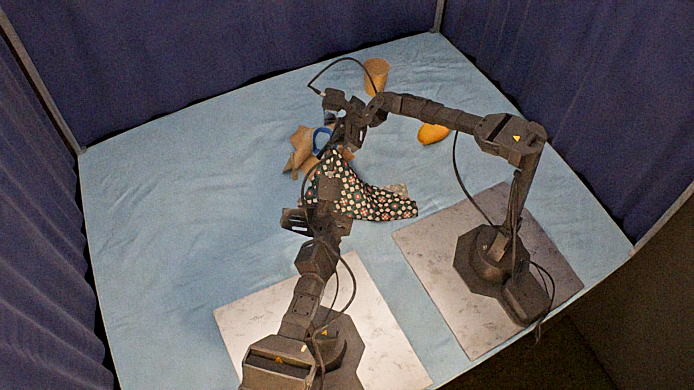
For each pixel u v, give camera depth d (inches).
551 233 47.68
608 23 39.88
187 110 57.32
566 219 48.77
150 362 38.39
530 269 44.71
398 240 46.49
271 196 49.74
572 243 46.96
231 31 52.72
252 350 24.67
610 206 49.56
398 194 49.33
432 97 59.42
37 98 42.89
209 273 44.16
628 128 43.08
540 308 39.99
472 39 62.71
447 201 49.87
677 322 49.09
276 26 56.00
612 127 45.08
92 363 33.64
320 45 61.99
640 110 40.56
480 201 49.49
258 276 44.20
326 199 34.95
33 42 39.15
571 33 45.15
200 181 50.70
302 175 51.48
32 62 40.56
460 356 39.89
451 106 58.55
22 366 22.40
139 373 37.64
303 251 30.77
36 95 45.91
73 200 47.46
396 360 39.30
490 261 41.66
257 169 51.85
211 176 51.14
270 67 61.15
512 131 32.37
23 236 29.89
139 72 50.60
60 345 28.92
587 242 47.04
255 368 23.17
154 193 49.58
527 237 46.91
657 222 41.26
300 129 55.22
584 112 48.28
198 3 47.19
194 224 47.39
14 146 33.69
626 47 38.74
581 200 50.35
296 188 50.43
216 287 43.32
